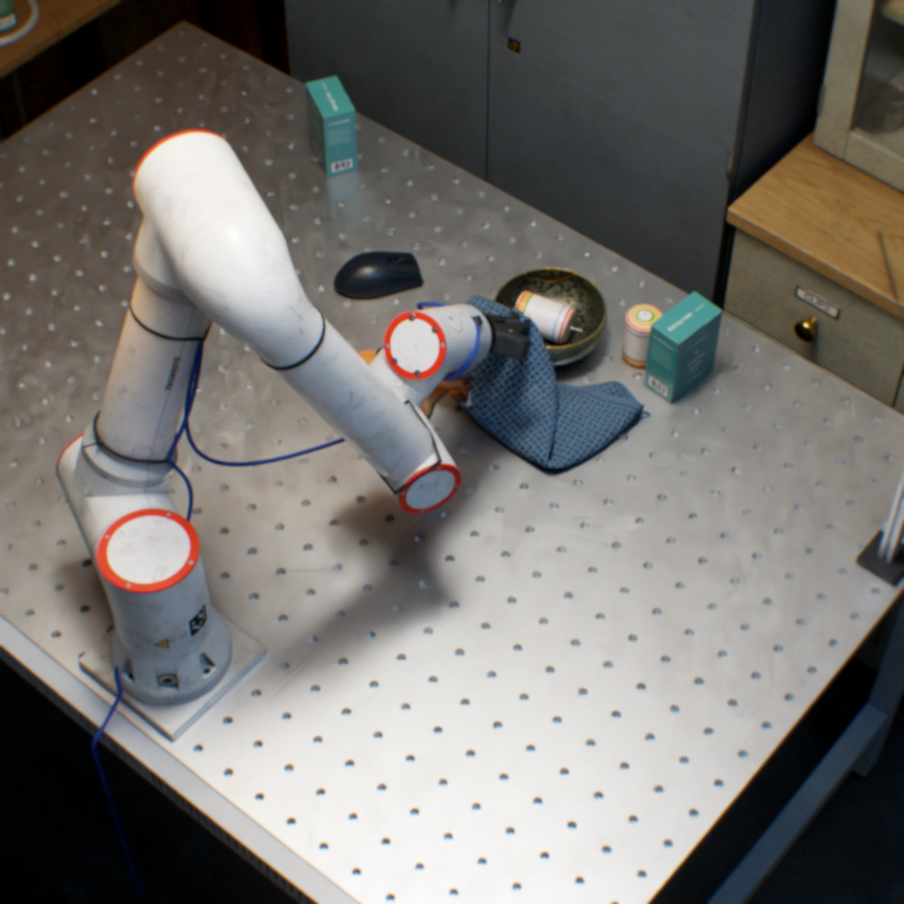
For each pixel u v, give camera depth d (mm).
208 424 2411
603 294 2566
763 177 2575
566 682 2146
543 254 2619
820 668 2155
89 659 2152
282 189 2714
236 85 2879
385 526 2299
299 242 2638
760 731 2099
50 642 2184
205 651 2091
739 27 2358
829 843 2873
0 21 2859
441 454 2063
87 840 2884
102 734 2132
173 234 1790
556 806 2038
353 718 2115
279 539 2286
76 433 2402
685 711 2118
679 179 2629
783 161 2598
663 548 2274
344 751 2086
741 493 2331
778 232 2499
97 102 2857
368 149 2773
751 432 2398
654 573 2249
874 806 2916
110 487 2040
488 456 2373
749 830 2892
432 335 2066
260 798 2059
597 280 2584
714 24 2386
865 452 2375
